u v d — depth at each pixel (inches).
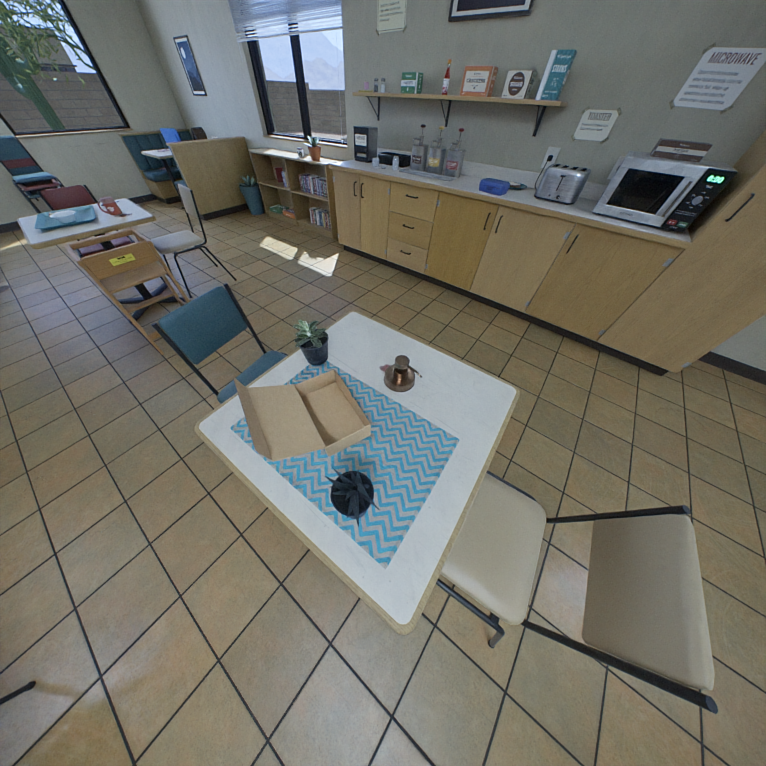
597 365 77.07
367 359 34.60
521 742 31.01
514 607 26.92
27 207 137.52
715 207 51.97
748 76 48.42
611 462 56.42
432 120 85.72
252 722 31.57
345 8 80.75
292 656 35.67
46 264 111.67
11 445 55.06
